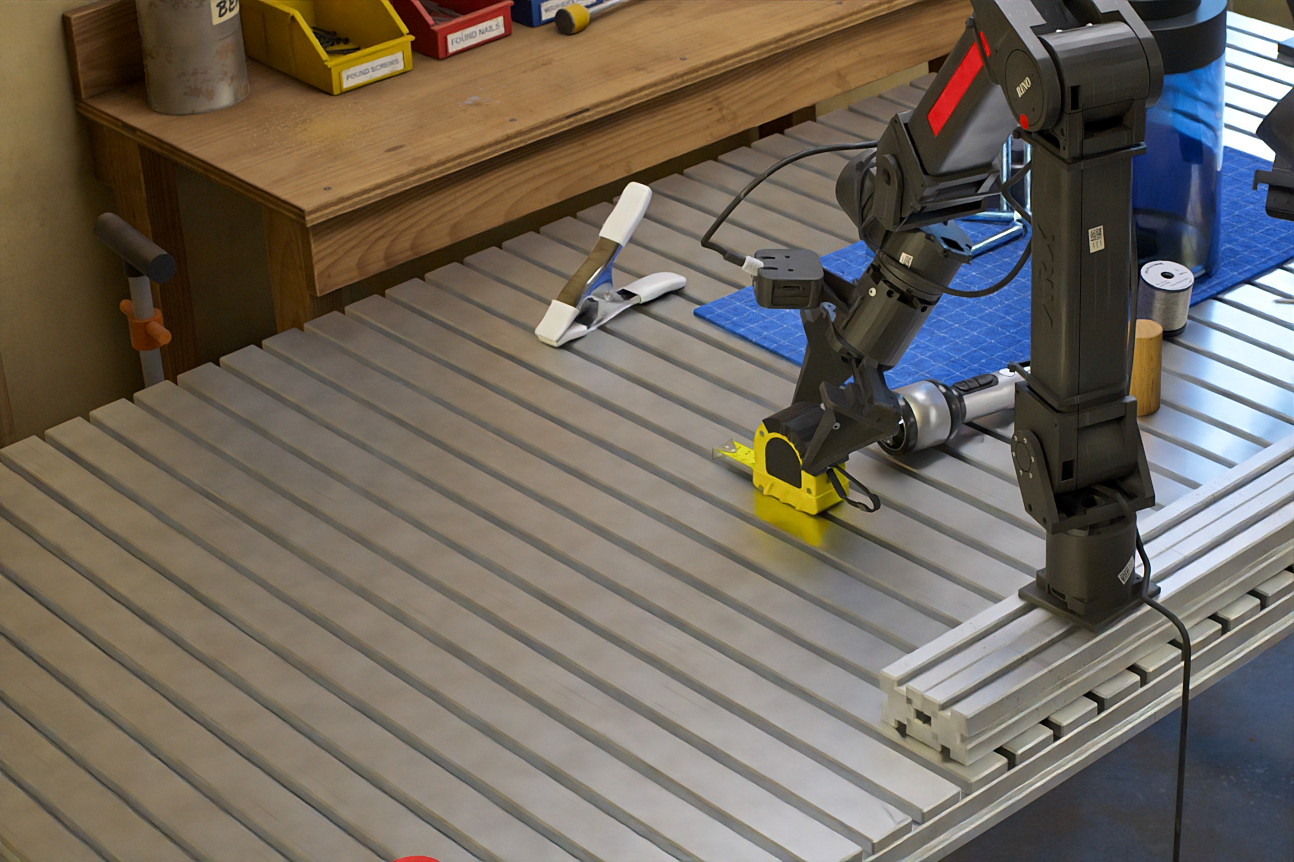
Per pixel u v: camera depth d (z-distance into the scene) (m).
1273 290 2.379
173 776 1.830
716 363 2.309
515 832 1.759
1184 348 2.289
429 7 2.857
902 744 1.822
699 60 2.705
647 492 2.128
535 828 1.777
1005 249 2.464
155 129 2.633
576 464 2.172
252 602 2.018
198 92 2.650
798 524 2.075
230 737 1.873
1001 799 1.840
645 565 2.035
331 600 2.015
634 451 2.186
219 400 2.301
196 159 2.569
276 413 2.274
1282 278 2.395
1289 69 2.823
